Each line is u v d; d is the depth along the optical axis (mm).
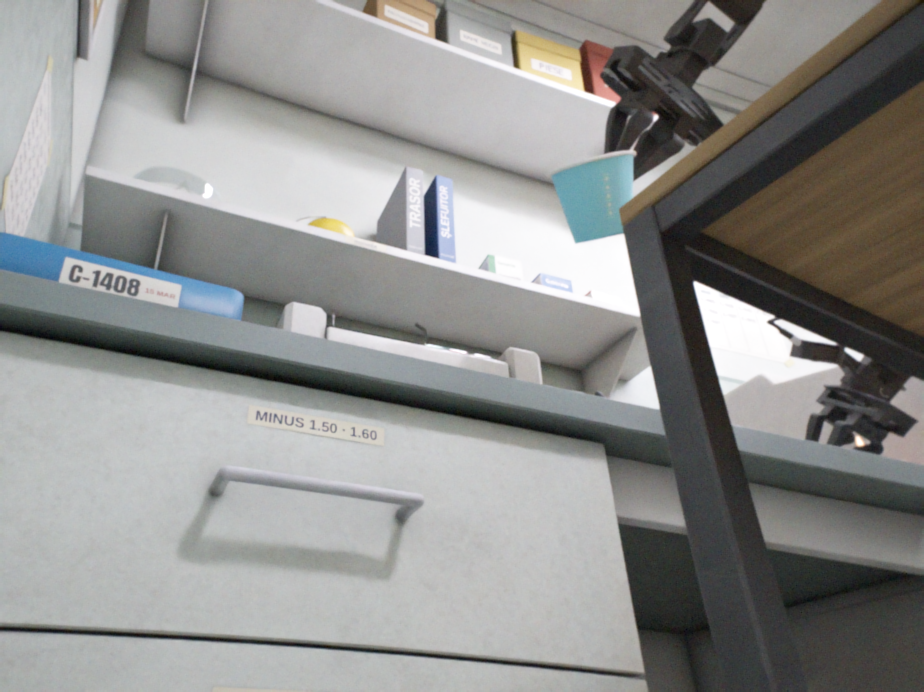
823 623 1122
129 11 1647
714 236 509
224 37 1565
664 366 433
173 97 1575
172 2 1504
